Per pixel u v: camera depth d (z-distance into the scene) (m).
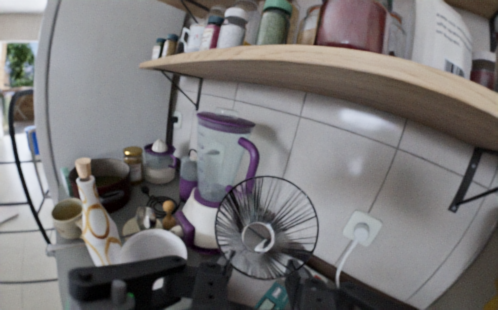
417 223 0.259
